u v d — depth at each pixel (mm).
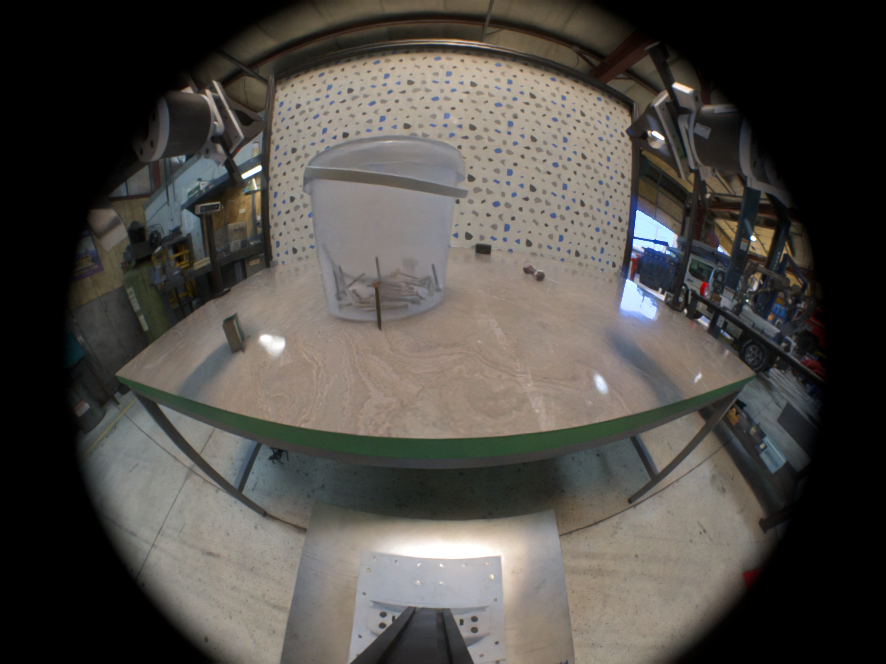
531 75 313
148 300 897
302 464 811
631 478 722
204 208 267
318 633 100
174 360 165
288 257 747
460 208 707
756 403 810
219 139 56
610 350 222
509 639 118
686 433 844
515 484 814
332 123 435
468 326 248
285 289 392
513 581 210
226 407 125
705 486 487
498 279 419
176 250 982
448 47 243
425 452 139
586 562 452
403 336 227
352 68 276
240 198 1035
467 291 346
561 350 216
